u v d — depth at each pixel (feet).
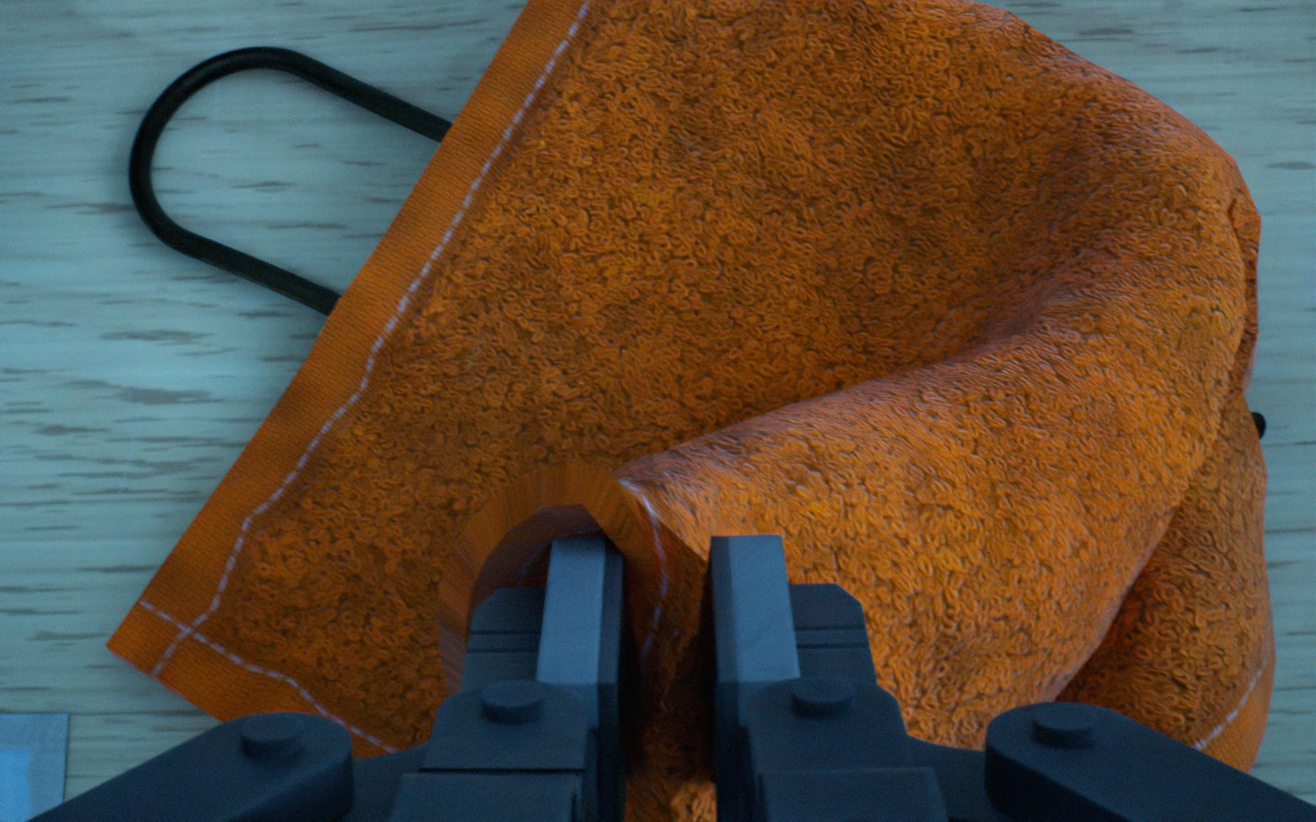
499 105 1.105
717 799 0.694
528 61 1.107
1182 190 0.981
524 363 1.062
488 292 1.079
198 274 1.129
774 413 0.855
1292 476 1.041
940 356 1.015
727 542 0.746
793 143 1.066
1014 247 1.017
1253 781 0.568
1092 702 0.930
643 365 1.054
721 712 0.648
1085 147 1.013
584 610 0.697
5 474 1.092
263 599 1.041
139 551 1.070
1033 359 0.909
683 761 0.741
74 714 1.038
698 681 0.734
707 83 1.082
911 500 0.836
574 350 1.062
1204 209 0.977
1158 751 0.587
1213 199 0.980
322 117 1.162
